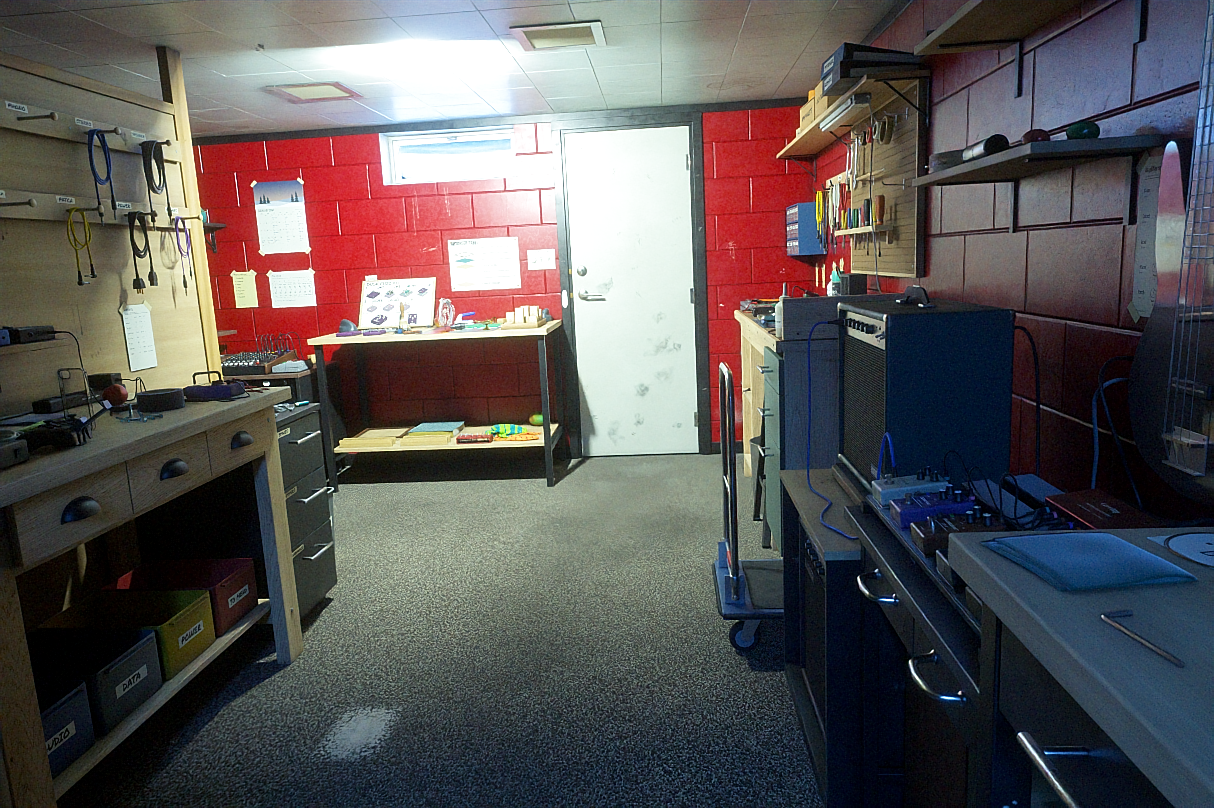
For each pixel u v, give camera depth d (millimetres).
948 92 2388
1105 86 1551
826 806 1713
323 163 4765
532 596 2933
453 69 3468
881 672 1644
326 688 2355
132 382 2671
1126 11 1472
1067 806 565
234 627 2332
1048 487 1394
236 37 2851
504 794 1842
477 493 4304
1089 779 620
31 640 2017
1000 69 2021
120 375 2418
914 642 1235
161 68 2923
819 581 1931
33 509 1500
